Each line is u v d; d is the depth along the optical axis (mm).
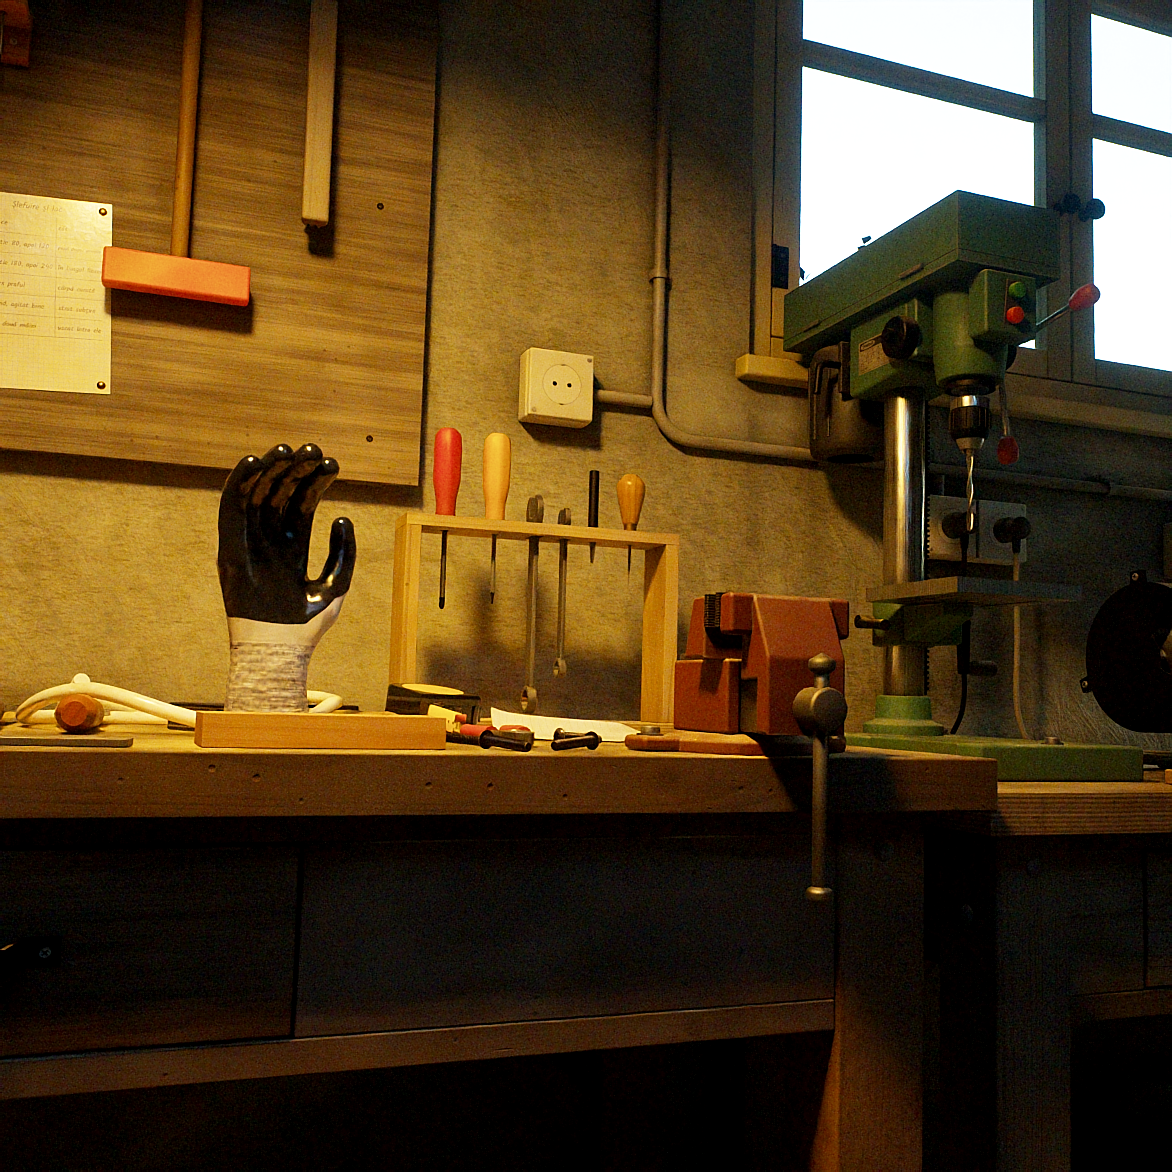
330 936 767
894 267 1319
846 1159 885
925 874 1099
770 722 801
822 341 1502
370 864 779
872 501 1624
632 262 1520
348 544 933
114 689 910
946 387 1286
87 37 1273
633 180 1529
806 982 888
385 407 1359
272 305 1322
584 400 1436
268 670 858
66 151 1256
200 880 739
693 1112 1462
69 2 1269
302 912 762
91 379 1247
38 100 1250
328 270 1347
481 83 1464
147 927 726
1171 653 1379
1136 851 1062
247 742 744
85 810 681
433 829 796
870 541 1617
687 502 1522
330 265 1349
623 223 1519
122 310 1265
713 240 1565
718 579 1530
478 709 1113
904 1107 906
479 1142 1364
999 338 1239
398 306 1374
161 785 697
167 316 1281
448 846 799
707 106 1577
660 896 851
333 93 1319
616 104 1528
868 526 1618
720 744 847
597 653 1462
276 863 756
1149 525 1800
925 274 1264
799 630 826
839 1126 885
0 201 1229
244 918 747
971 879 1032
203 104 1311
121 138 1277
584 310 1490
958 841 1051
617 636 1473
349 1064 765
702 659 909
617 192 1519
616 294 1508
